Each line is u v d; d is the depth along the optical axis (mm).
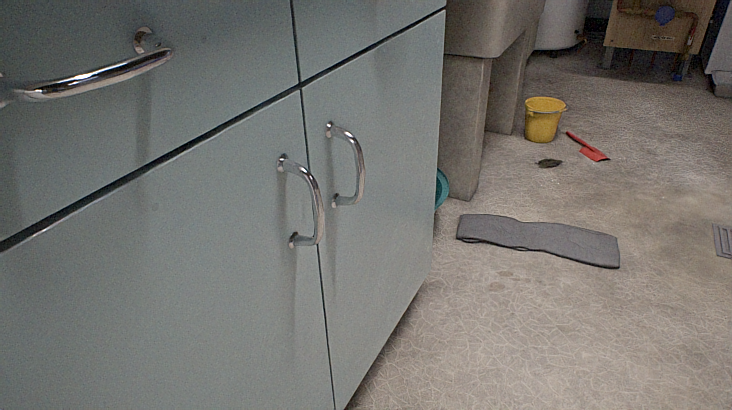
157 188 361
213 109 393
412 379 1015
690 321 1129
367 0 575
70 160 296
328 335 702
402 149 791
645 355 1050
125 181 340
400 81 719
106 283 340
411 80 757
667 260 1316
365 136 657
